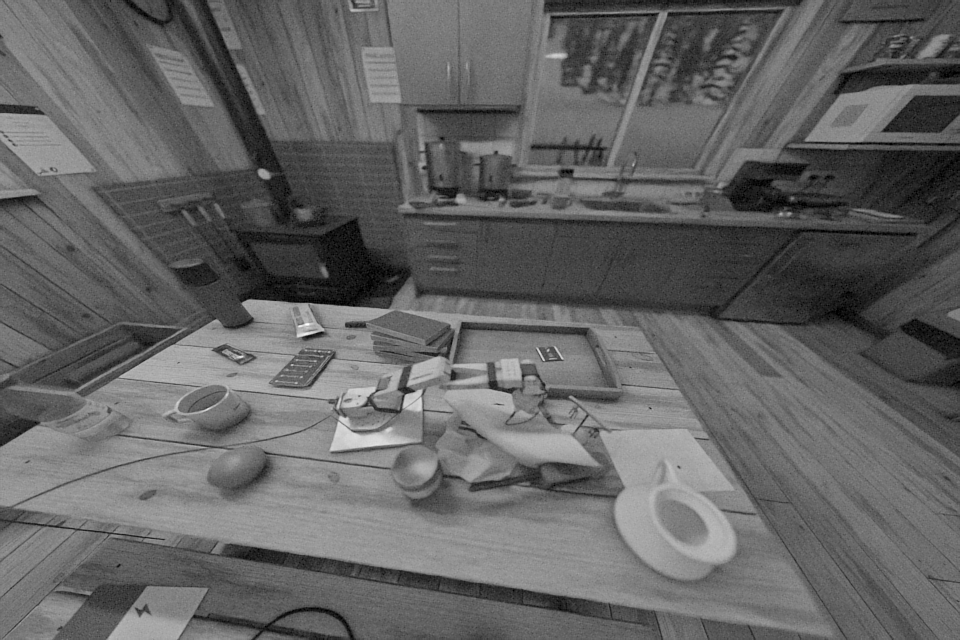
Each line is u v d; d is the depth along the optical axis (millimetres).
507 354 738
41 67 1156
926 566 871
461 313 2093
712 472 489
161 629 490
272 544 396
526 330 824
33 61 1136
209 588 537
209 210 1846
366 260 2210
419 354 692
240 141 2020
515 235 1766
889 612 784
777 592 360
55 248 1249
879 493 1051
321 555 386
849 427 1293
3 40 1066
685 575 354
